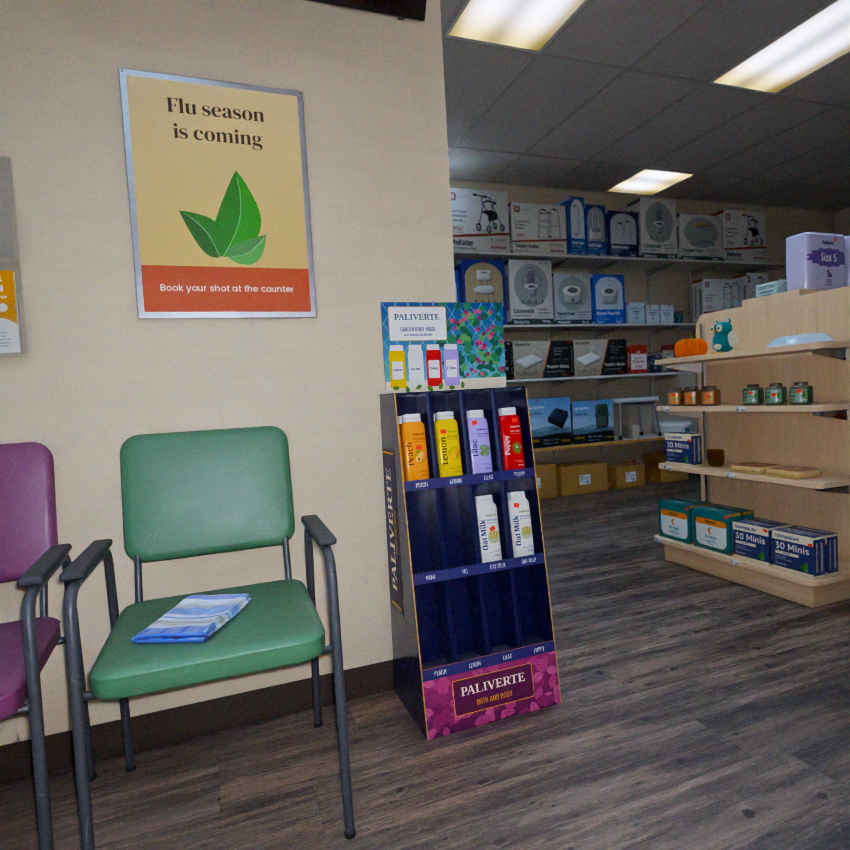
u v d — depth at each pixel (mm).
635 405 5769
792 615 2278
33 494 1439
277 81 1702
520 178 5111
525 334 5313
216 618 1244
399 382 1771
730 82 3660
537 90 3634
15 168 1482
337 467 1793
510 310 4850
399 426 1713
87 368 1550
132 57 1568
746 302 2883
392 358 1761
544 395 5400
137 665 1102
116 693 1080
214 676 1136
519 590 1832
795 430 2687
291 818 1316
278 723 1713
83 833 1081
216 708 1684
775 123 4298
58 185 1516
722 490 3098
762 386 2832
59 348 1526
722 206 6099
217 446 1594
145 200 1576
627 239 5239
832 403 2358
